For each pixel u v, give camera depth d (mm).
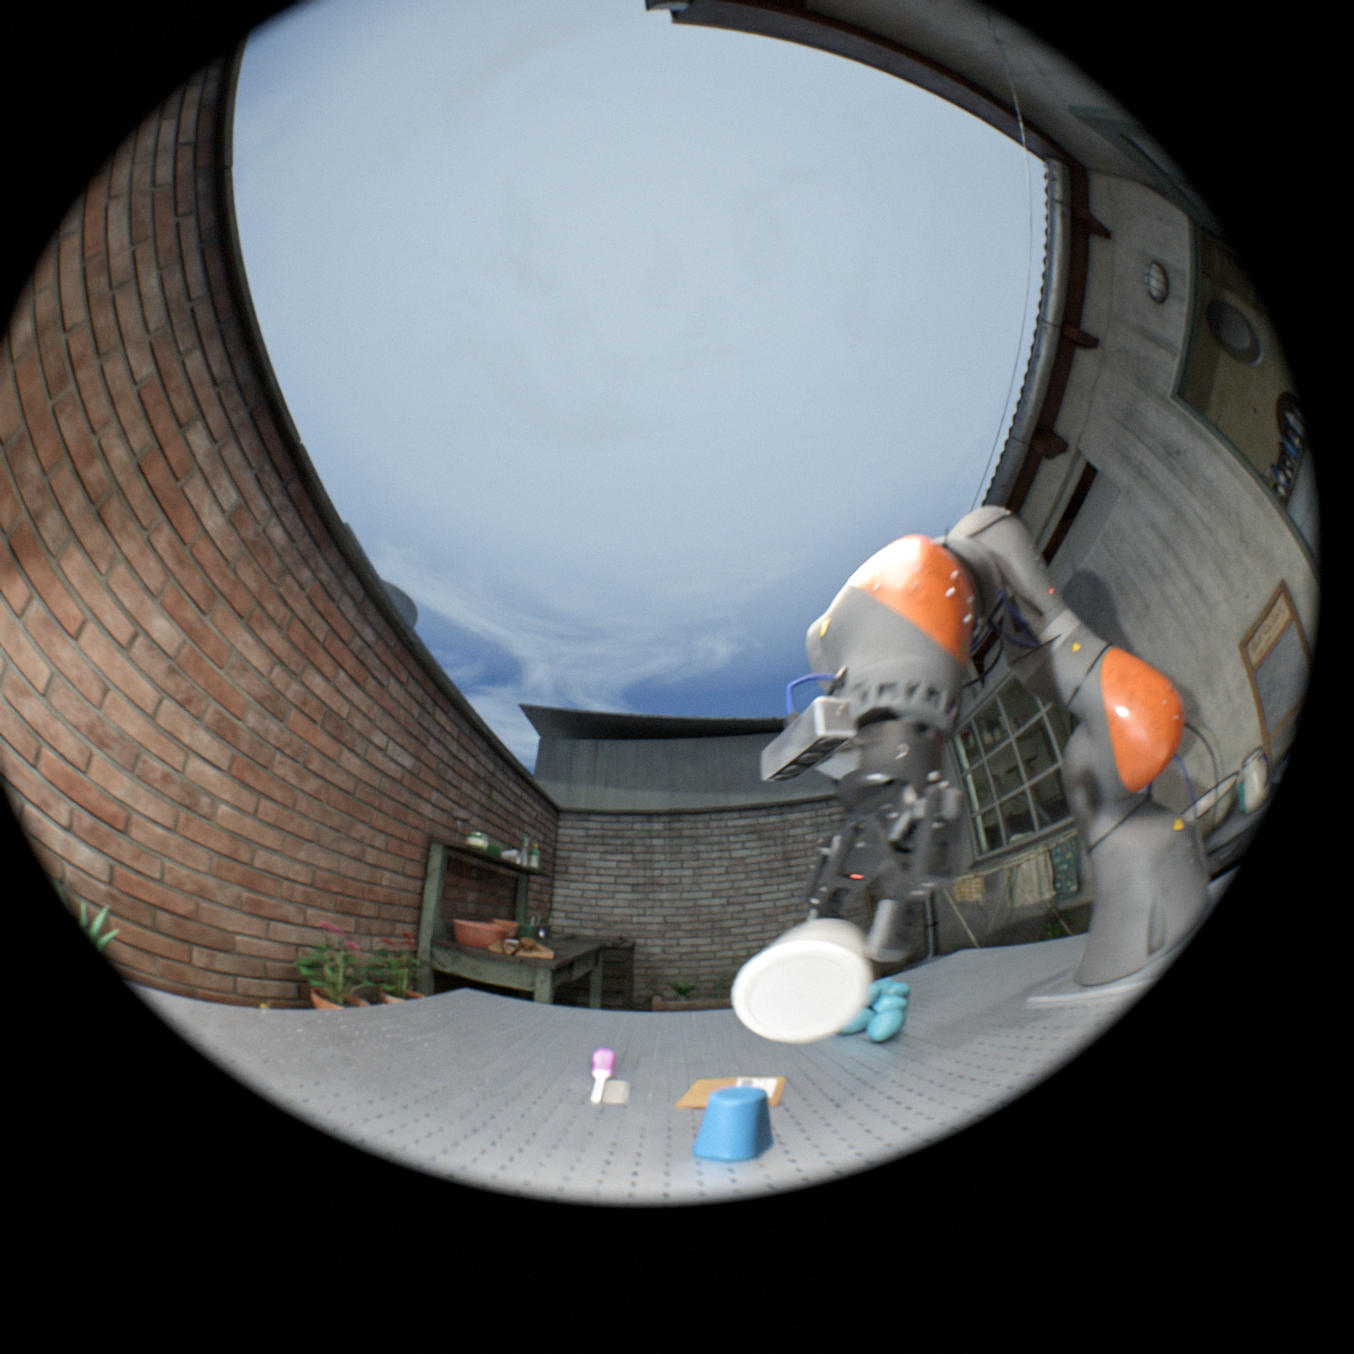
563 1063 287
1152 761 206
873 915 2112
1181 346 484
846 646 330
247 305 618
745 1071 248
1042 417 1440
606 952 1945
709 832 3085
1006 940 1121
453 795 1684
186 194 252
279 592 893
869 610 322
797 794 4279
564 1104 157
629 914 2588
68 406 198
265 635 822
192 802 451
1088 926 578
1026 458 1612
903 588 312
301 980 446
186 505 575
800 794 4273
